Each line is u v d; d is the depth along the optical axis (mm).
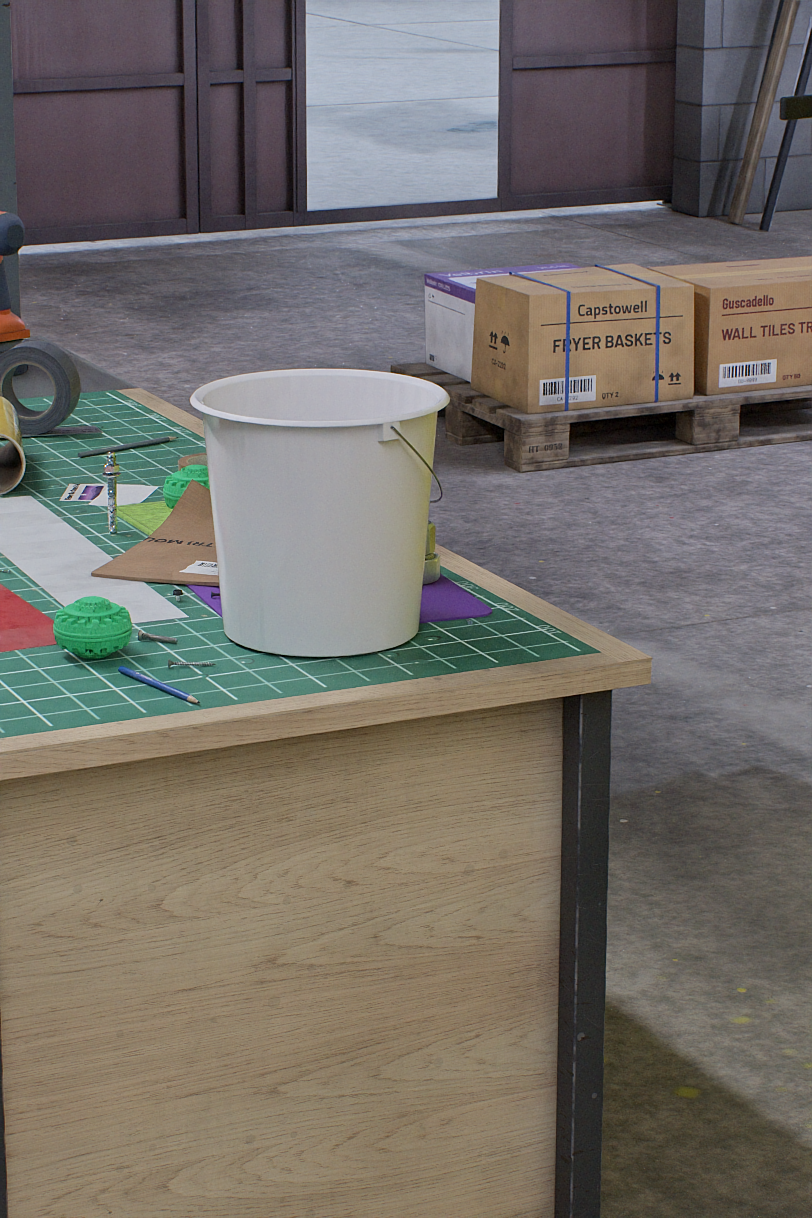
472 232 11702
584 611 6577
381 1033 3246
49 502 3832
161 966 3105
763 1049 4367
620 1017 4476
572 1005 3301
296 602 3151
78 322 9860
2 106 4891
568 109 12063
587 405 7911
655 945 4745
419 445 3149
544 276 8059
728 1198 3919
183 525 3665
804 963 4676
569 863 3267
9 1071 3059
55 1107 3093
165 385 8892
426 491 3192
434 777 3191
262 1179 3227
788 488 7672
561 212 12209
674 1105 4187
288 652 3174
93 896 3049
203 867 3097
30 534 3673
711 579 6832
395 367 8448
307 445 3087
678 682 6080
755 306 8074
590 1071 3329
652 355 7952
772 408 8542
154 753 2956
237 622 3205
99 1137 3125
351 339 9587
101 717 2985
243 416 3092
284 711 3008
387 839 3186
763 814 5329
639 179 12290
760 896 4949
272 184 11582
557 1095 3362
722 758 5623
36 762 2902
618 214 12160
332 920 3182
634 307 7893
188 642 3235
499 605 3377
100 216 11307
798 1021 4464
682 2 11986
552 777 3258
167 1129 3159
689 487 7680
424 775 3185
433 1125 3307
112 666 3150
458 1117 3319
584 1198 3371
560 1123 3364
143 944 3089
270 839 3123
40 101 11089
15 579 3478
